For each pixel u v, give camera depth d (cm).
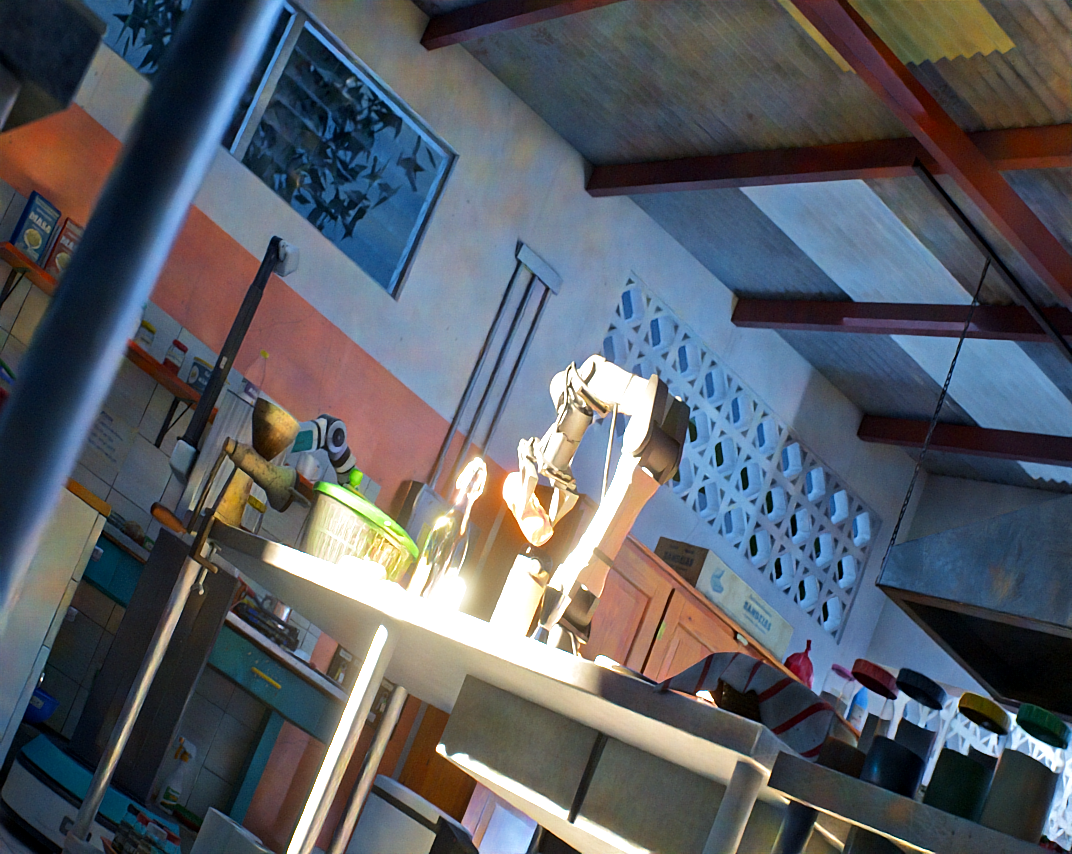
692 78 611.2
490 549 714.9
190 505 519.6
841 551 833.5
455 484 699.4
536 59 669.8
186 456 524.3
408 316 687.4
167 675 508.9
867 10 511.5
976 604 503.4
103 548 546.5
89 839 484.7
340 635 387.9
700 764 229.1
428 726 693.1
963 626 565.0
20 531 66.0
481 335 707.4
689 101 629.6
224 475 522.4
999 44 485.0
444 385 698.5
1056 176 534.0
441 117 691.5
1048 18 461.0
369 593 297.1
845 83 558.2
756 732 201.6
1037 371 679.2
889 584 537.8
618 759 254.9
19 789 493.0
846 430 828.0
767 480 803.6
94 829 485.5
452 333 699.5
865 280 693.2
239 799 644.6
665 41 600.2
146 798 503.4
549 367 727.3
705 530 780.4
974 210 587.0
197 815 645.4
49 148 600.6
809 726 210.8
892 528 849.6
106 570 547.5
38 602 329.4
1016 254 599.5
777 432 805.9
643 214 751.6
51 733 577.8
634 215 748.9
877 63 493.5
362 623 331.5
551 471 305.1
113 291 67.6
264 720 652.9
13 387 67.1
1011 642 566.9
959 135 514.7
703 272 772.4
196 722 643.5
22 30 111.2
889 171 566.4
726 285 779.6
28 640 328.3
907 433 802.0
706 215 721.1
